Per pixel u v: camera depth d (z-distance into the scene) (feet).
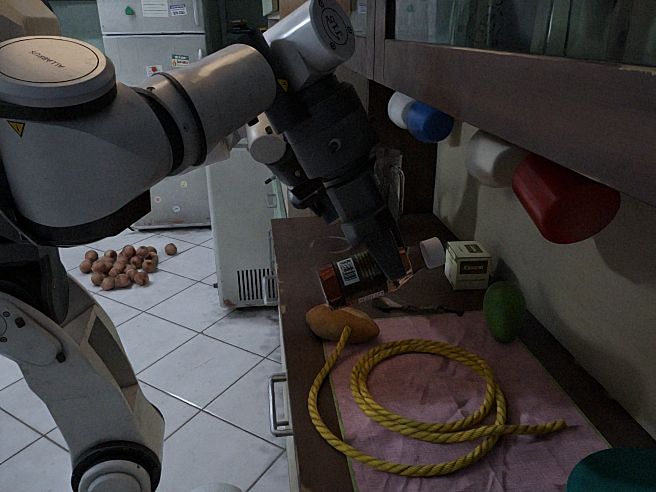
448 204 4.070
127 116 1.135
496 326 2.602
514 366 2.461
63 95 1.002
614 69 0.712
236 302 8.278
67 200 1.159
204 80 1.327
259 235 7.893
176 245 11.129
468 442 2.018
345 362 2.504
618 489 1.307
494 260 3.320
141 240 11.411
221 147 3.074
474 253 3.130
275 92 1.555
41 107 0.998
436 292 3.151
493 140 2.281
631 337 2.109
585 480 1.330
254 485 5.312
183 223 11.792
